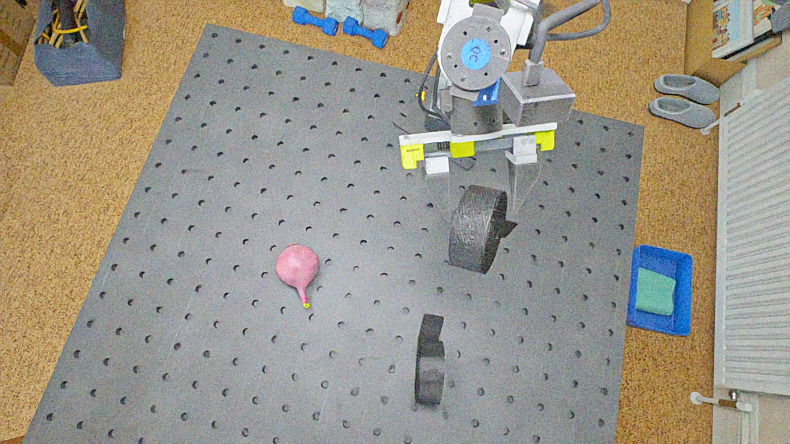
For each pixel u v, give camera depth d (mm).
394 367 779
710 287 1701
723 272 1524
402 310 806
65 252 1639
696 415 1571
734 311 1438
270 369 758
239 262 807
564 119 328
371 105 906
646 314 1659
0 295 1588
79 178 1719
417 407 762
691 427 1559
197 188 842
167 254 805
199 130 875
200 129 876
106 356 753
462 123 449
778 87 1470
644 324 1648
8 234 1649
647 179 1816
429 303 800
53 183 1709
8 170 1717
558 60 1957
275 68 920
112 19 1819
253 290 794
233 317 779
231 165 858
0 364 1525
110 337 762
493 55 357
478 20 349
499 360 778
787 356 1217
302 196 846
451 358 775
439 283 811
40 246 1641
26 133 1761
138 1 1953
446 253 827
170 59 1880
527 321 798
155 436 723
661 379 1600
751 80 1785
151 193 836
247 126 882
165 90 1839
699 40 1899
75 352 756
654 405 1575
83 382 741
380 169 868
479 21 350
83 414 728
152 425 727
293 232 826
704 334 1651
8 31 1775
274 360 763
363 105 905
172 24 1928
